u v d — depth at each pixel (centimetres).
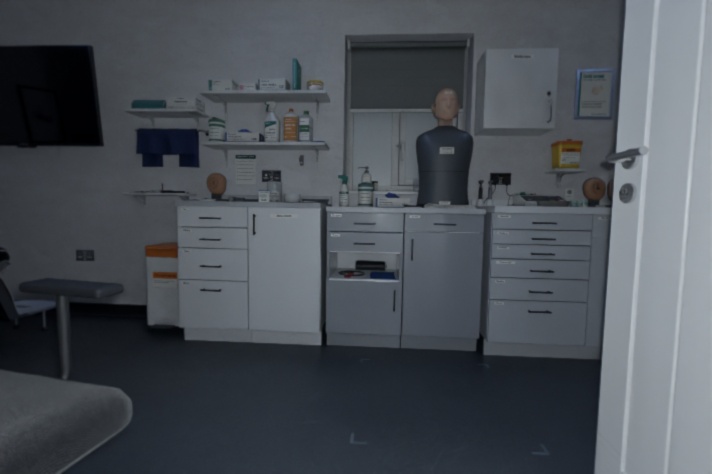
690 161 69.2
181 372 176.9
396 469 113.1
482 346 218.2
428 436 130.0
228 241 208.5
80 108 240.3
